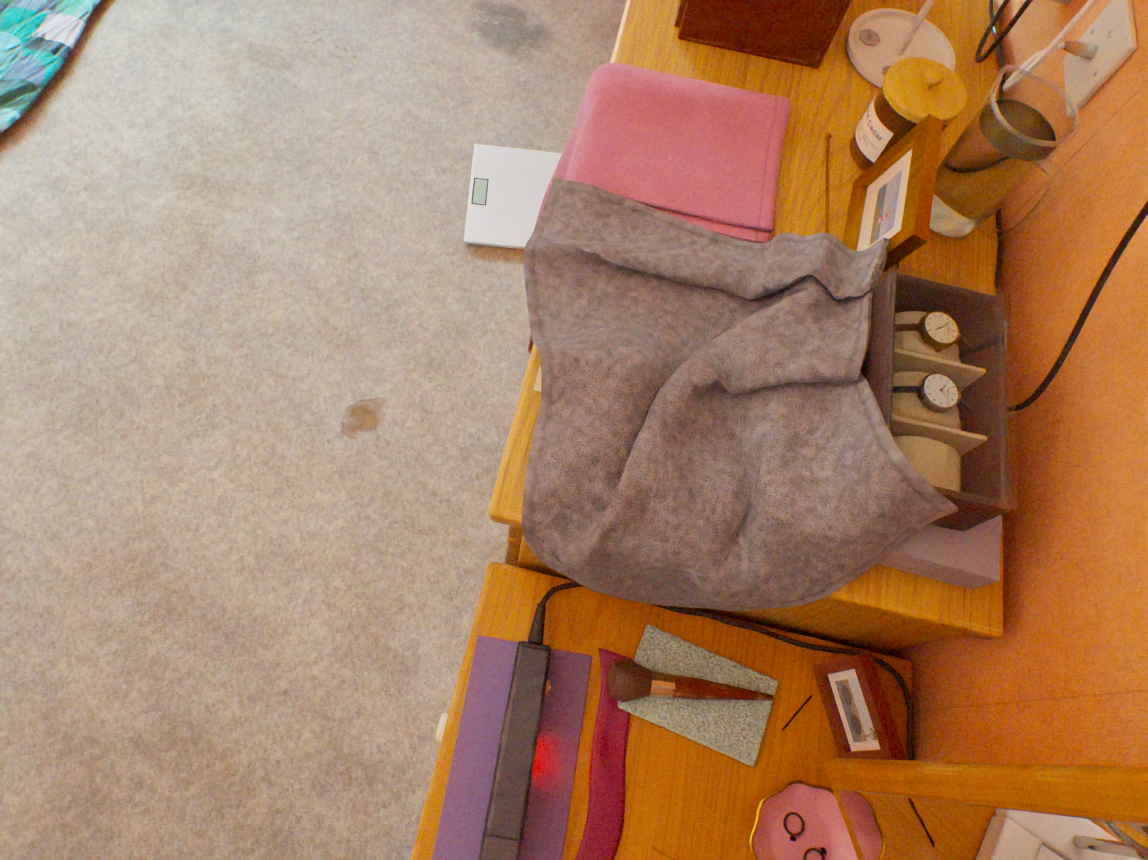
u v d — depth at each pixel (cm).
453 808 72.1
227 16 202.7
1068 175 76.9
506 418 168.4
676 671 78.7
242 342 168.2
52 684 138.9
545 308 72.6
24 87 181.8
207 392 163.0
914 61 77.9
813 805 75.3
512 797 67.6
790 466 64.0
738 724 77.5
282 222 180.8
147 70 193.1
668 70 86.6
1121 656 55.6
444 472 162.1
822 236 72.4
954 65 90.3
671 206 78.4
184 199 180.2
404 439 163.9
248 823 134.2
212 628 145.5
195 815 133.7
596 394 65.4
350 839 135.0
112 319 166.8
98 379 161.4
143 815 132.9
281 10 205.5
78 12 191.8
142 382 162.2
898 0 95.4
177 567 148.9
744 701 78.4
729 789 75.7
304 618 148.0
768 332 68.6
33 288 167.5
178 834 132.4
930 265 80.2
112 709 138.5
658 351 69.4
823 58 87.9
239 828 133.7
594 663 78.8
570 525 64.8
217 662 143.3
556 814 72.9
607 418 65.0
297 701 142.4
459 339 174.4
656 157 80.3
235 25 201.8
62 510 150.6
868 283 67.5
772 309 69.6
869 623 75.7
